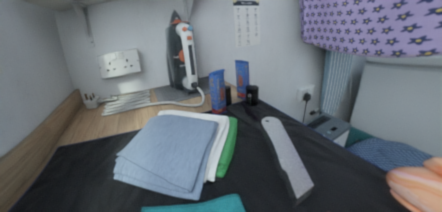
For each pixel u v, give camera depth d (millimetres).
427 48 336
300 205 158
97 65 549
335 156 210
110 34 537
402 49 359
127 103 513
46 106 350
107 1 492
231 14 664
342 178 177
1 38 251
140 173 223
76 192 204
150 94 551
